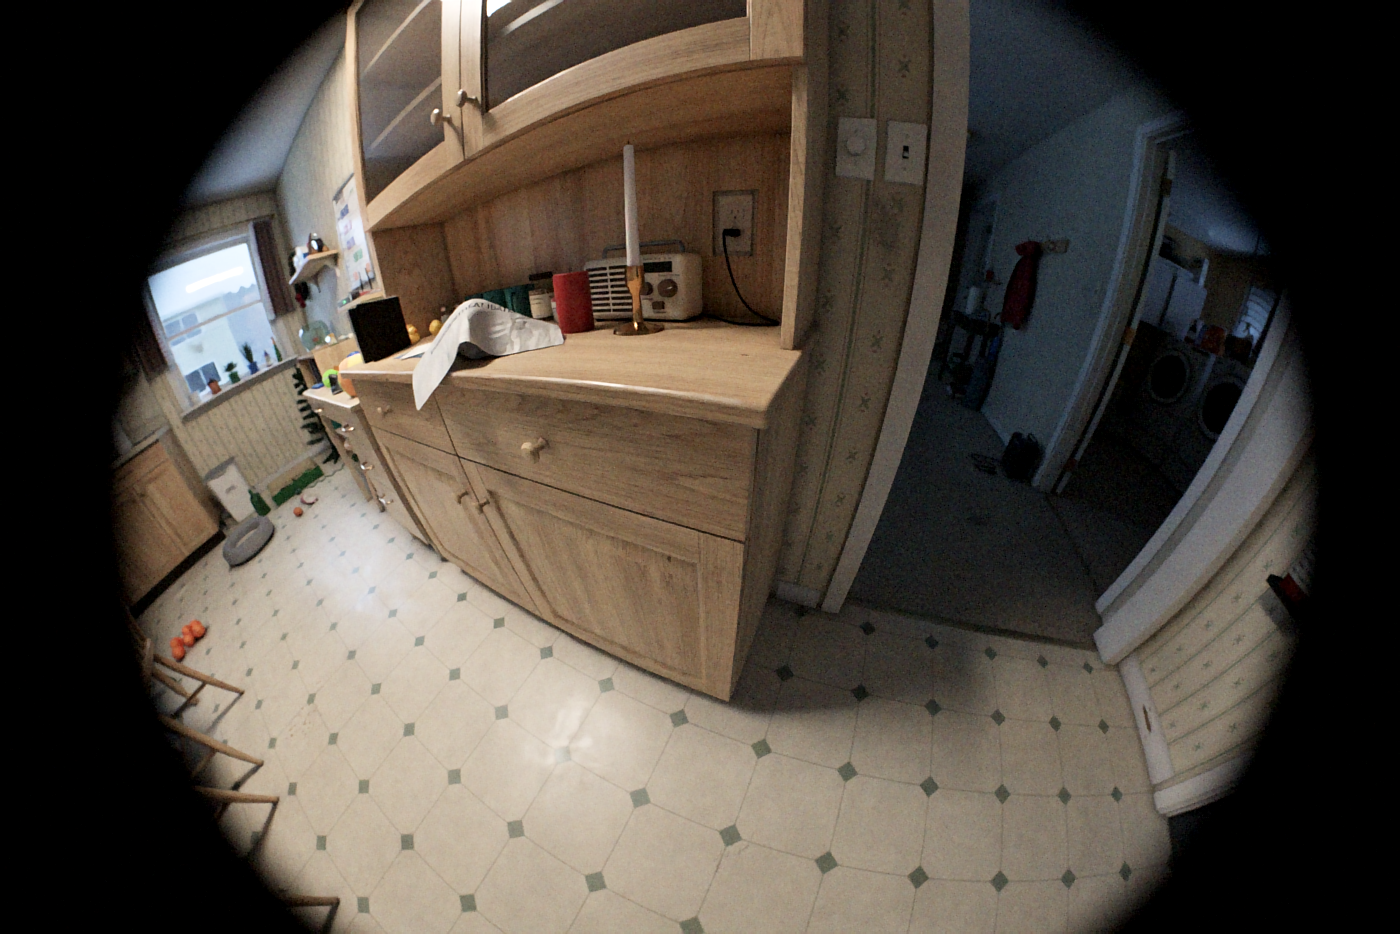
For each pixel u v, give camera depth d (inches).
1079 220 41.76
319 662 27.89
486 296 28.35
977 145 65.14
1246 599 11.01
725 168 19.08
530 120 12.19
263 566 38.41
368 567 43.36
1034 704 27.13
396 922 9.07
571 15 9.11
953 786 22.38
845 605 42.23
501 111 12.00
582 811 22.38
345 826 14.17
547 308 27.54
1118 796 14.82
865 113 14.02
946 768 24.04
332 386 33.56
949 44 8.74
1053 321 58.05
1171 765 12.58
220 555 37.26
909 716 29.39
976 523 54.38
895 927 12.93
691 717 30.96
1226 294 39.29
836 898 16.03
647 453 14.78
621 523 18.44
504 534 26.31
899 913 13.88
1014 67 26.02
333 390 33.45
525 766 25.05
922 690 31.61
